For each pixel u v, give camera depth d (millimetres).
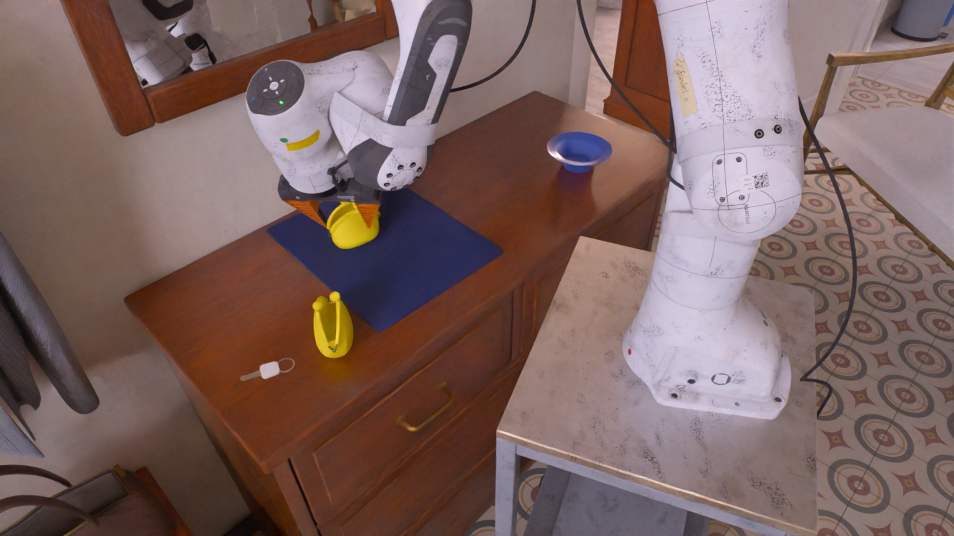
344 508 986
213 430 1101
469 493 1333
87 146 832
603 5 4373
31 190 805
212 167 986
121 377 1039
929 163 1894
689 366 764
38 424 964
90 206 872
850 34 2695
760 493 692
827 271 2241
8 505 764
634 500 1242
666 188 2640
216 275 998
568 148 1255
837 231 2420
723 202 537
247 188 1053
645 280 959
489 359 1103
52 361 803
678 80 560
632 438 747
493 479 1401
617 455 730
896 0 4004
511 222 1104
